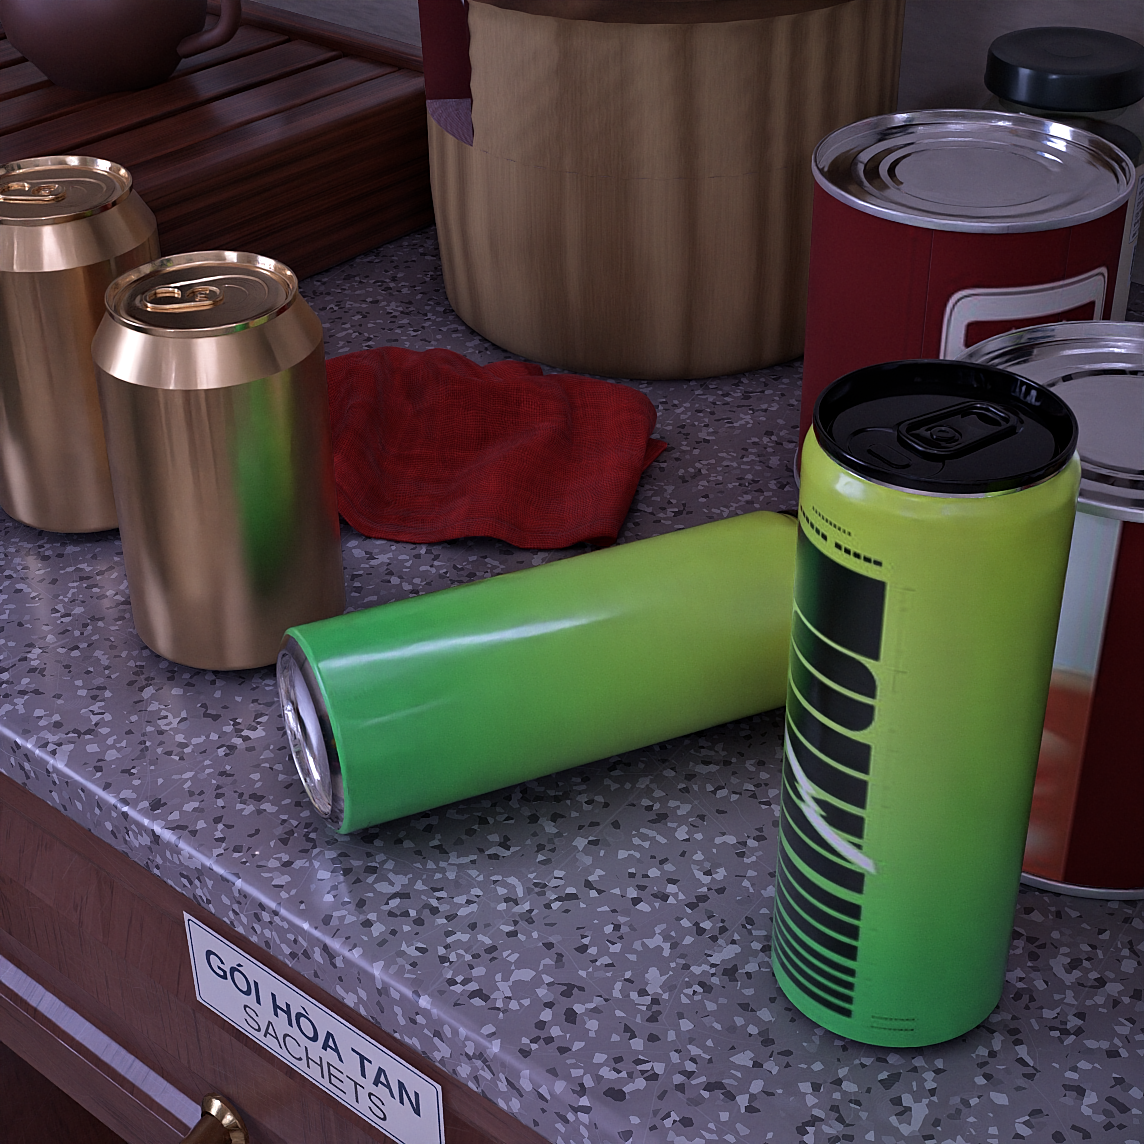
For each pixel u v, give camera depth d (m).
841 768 0.422
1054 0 0.812
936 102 0.870
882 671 0.403
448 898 0.508
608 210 0.712
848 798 0.424
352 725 0.497
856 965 0.447
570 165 0.708
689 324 0.736
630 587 0.531
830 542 0.398
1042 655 0.409
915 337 0.610
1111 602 0.458
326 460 0.576
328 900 0.508
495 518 0.653
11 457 0.645
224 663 0.584
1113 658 0.466
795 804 0.442
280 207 0.810
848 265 0.616
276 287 0.560
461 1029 0.471
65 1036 0.683
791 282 0.740
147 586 0.579
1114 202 0.597
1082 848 0.498
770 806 0.538
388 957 0.490
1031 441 0.399
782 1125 0.442
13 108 0.853
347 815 0.507
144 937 0.612
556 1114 0.457
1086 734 0.479
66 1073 0.694
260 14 0.948
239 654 0.583
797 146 0.709
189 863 0.528
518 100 0.705
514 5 0.685
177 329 0.532
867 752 0.415
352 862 0.520
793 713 0.433
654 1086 0.453
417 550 0.652
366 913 0.503
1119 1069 0.455
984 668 0.400
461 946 0.493
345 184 0.834
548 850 0.523
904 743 0.410
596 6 0.671
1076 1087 0.451
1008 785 0.423
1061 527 0.392
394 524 0.664
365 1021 0.530
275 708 0.579
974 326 0.603
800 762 0.434
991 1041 0.463
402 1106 0.533
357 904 0.506
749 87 0.689
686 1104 0.448
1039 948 0.489
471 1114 0.512
